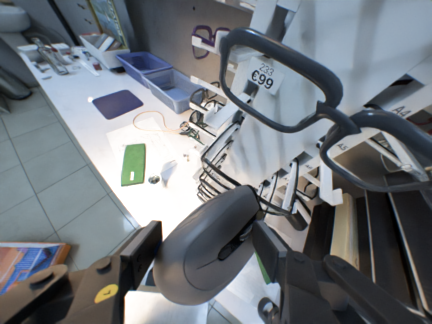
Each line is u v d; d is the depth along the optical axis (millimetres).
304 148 164
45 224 750
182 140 502
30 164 913
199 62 545
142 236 62
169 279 57
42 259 549
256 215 101
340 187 486
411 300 129
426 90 70
